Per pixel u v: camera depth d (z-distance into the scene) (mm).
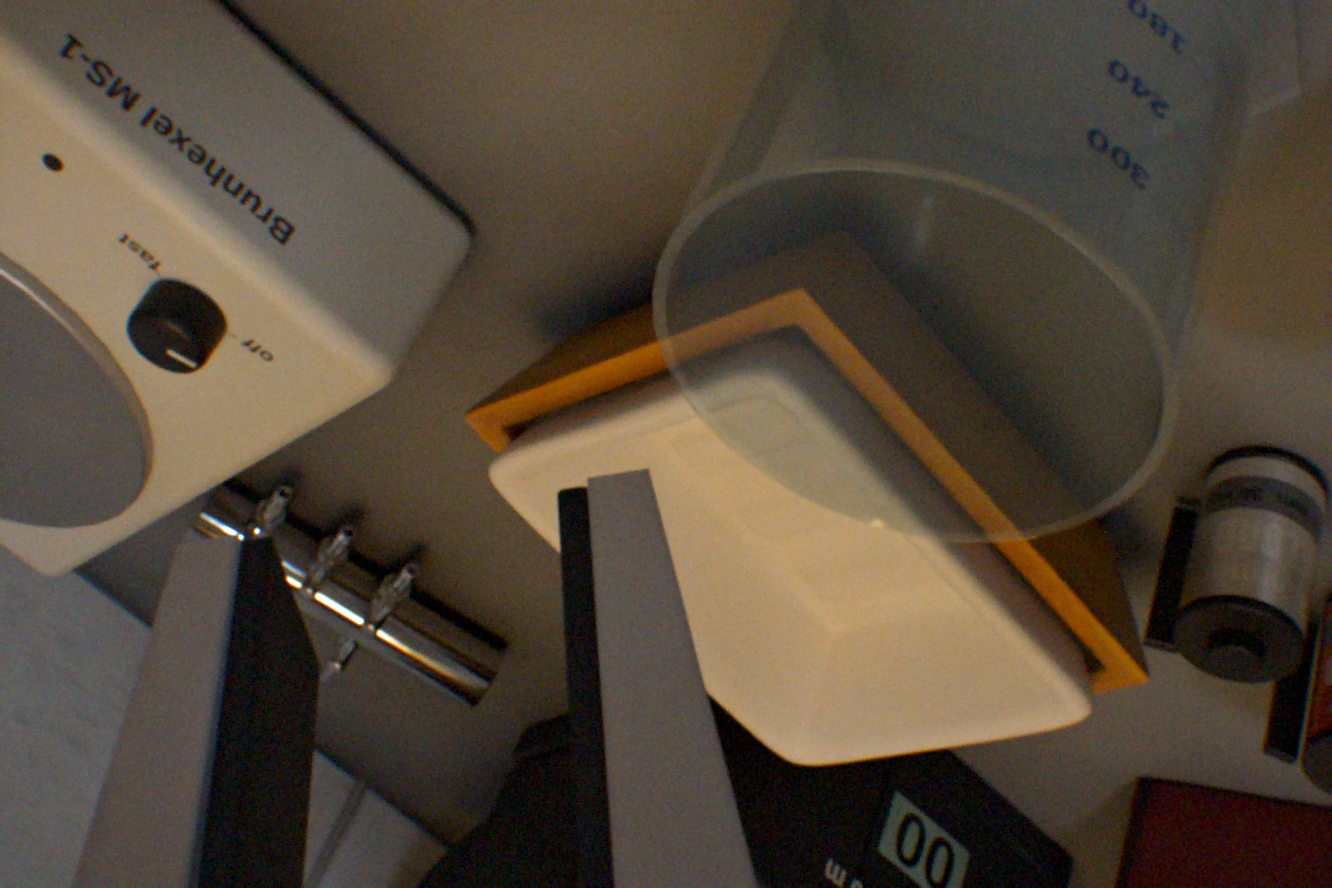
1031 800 528
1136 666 408
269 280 388
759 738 455
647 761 101
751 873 94
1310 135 339
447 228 421
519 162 410
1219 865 479
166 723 108
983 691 423
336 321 395
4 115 374
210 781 106
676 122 386
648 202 406
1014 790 527
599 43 378
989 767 523
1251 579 376
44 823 579
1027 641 393
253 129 395
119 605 617
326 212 401
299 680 121
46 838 578
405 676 594
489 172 415
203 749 106
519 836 547
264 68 402
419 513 523
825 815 484
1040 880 529
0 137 380
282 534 537
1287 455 396
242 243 386
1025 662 397
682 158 393
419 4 386
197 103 388
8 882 567
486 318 452
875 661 446
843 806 489
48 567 508
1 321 421
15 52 365
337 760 655
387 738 629
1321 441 392
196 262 388
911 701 436
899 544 426
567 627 111
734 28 364
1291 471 394
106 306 411
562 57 384
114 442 443
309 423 419
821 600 451
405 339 405
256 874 105
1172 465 412
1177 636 385
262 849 107
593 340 418
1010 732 418
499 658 552
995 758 518
